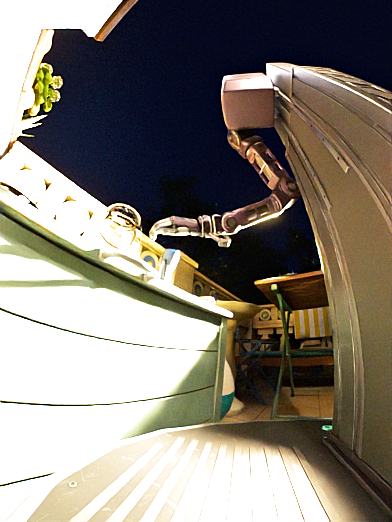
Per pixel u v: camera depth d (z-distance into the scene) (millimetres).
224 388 537
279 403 888
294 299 1062
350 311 188
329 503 54
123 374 252
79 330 214
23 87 260
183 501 73
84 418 169
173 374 347
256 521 52
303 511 53
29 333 153
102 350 236
